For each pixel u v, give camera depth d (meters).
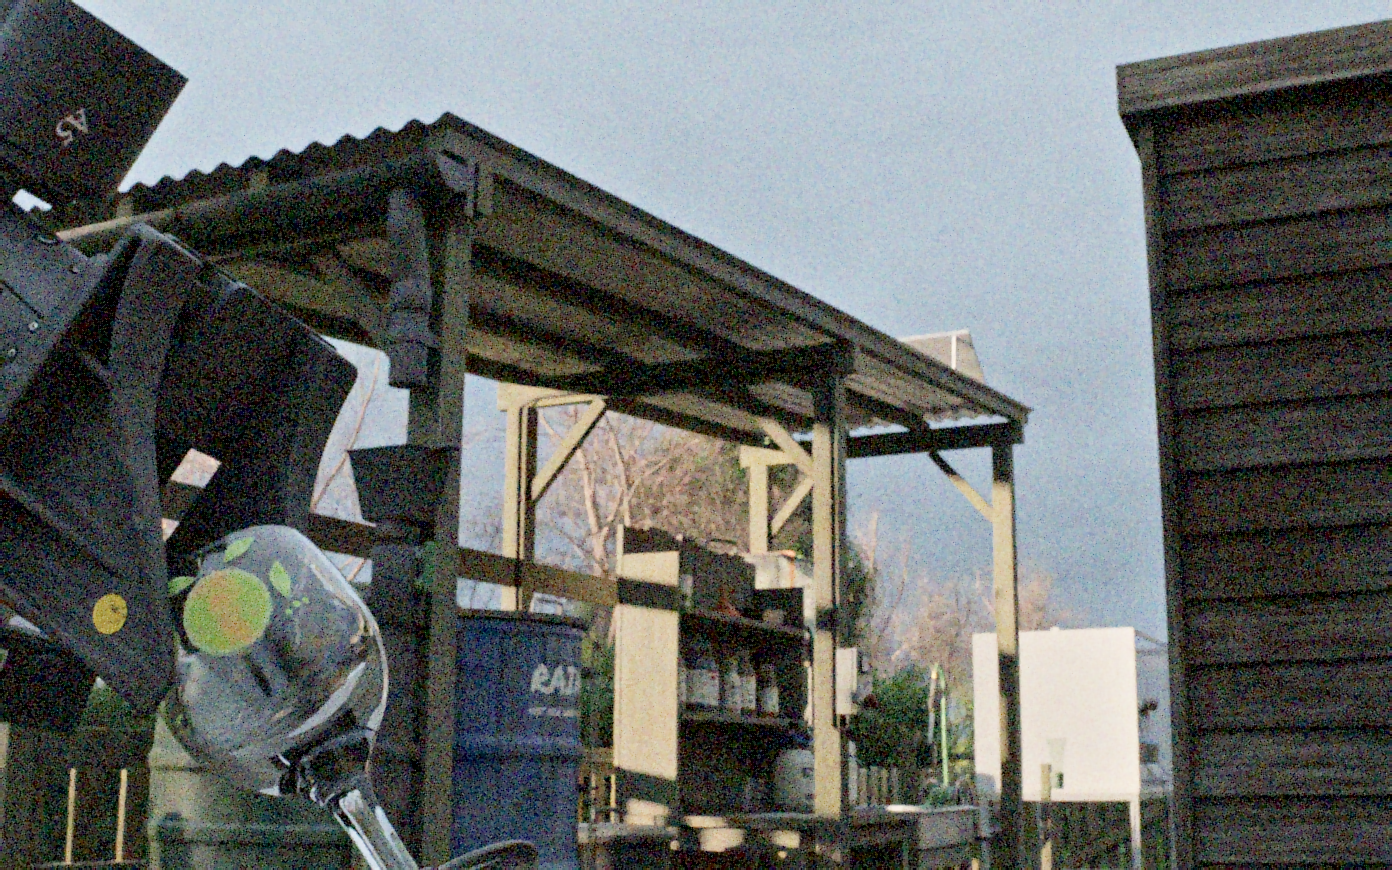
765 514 6.699
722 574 5.549
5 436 0.403
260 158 3.007
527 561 4.975
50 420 0.413
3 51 0.471
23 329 0.443
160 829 3.044
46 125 0.469
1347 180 2.808
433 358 2.826
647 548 5.064
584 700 11.765
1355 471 2.711
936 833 5.591
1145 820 9.750
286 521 0.470
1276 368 2.803
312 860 2.989
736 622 5.135
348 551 4.211
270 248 3.029
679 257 3.624
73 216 3.285
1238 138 2.913
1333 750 2.636
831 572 4.474
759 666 5.708
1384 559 2.657
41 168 0.472
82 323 0.405
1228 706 2.725
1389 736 2.603
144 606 0.394
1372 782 2.593
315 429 0.488
